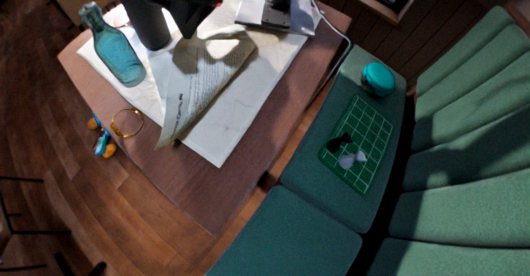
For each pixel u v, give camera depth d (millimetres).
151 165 263
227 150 273
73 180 914
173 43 377
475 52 311
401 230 341
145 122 295
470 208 180
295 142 1047
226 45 318
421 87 591
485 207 146
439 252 193
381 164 529
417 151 473
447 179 285
